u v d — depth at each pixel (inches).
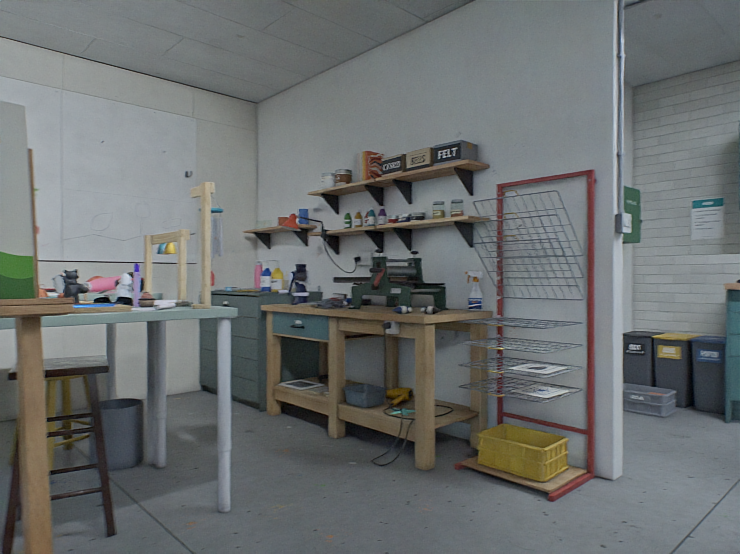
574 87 100.31
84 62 148.40
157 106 162.48
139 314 72.66
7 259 47.05
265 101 182.36
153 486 92.73
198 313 78.54
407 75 132.51
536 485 89.36
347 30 131.63
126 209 156.05
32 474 47.48
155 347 101.68
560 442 94.58
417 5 119.56
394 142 135.99
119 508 83.88
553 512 82.29
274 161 178.24
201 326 169.05
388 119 137.60
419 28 129.47
